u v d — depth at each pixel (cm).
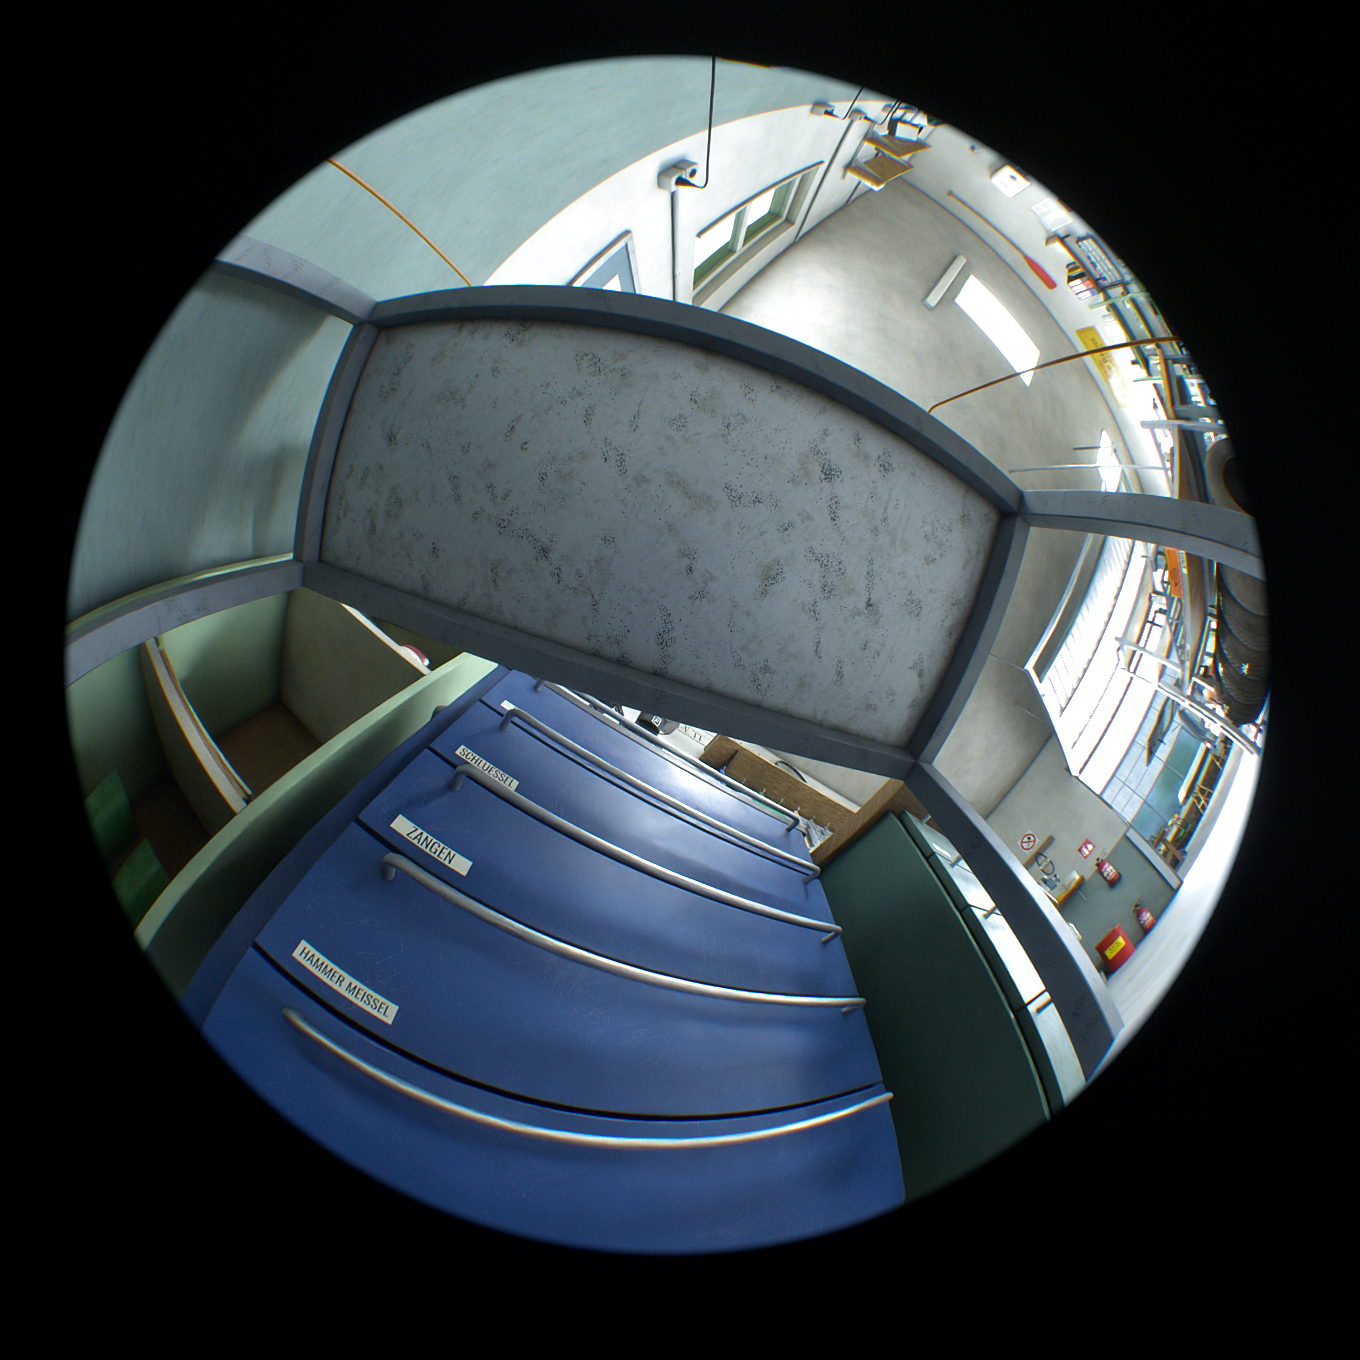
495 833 28.6
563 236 42.4
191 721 14.8
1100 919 82.9
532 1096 9.6
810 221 108.8
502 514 36.7
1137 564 132.0
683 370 31.4
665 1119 27.0
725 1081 15.5
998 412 158.4
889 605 38.9
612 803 42.4
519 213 28.6
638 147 21.5
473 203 19.8
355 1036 6.7
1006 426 161.1
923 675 41.6
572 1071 12.8
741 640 40.8
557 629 40.8
